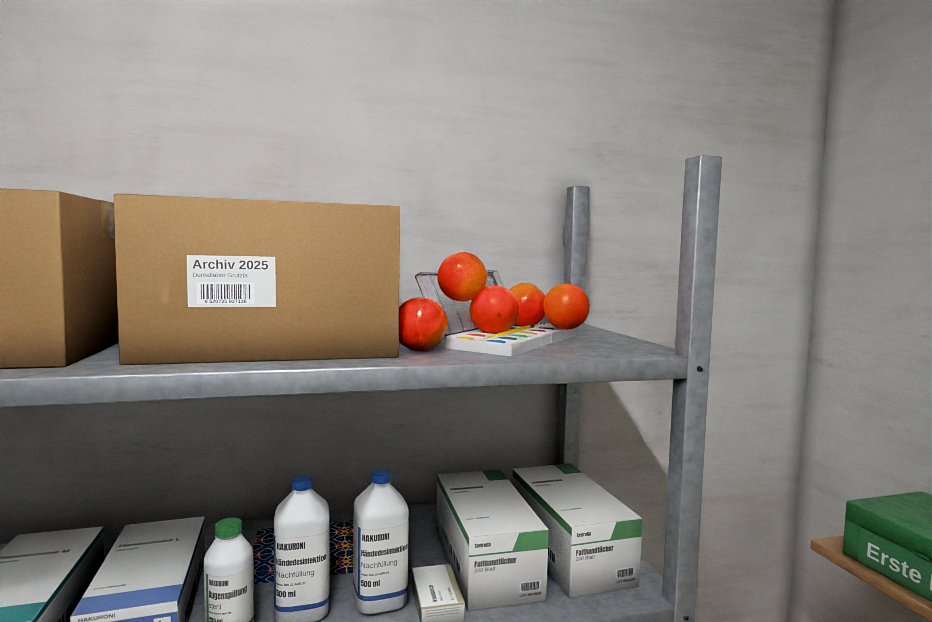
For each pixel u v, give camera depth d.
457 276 0.868
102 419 1.037
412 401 1.180
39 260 0.651
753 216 1.348
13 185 0.970
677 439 0.839
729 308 1.354
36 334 0.657
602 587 0.881
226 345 0.711
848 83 1.318
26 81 0.962
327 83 1.081
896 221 1.211
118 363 0.695
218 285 0.702
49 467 1.023
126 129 1.004
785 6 1.317
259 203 0.706
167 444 1.069
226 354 0.712
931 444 1.145
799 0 1.324
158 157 1.021
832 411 1.359
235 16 1.031
